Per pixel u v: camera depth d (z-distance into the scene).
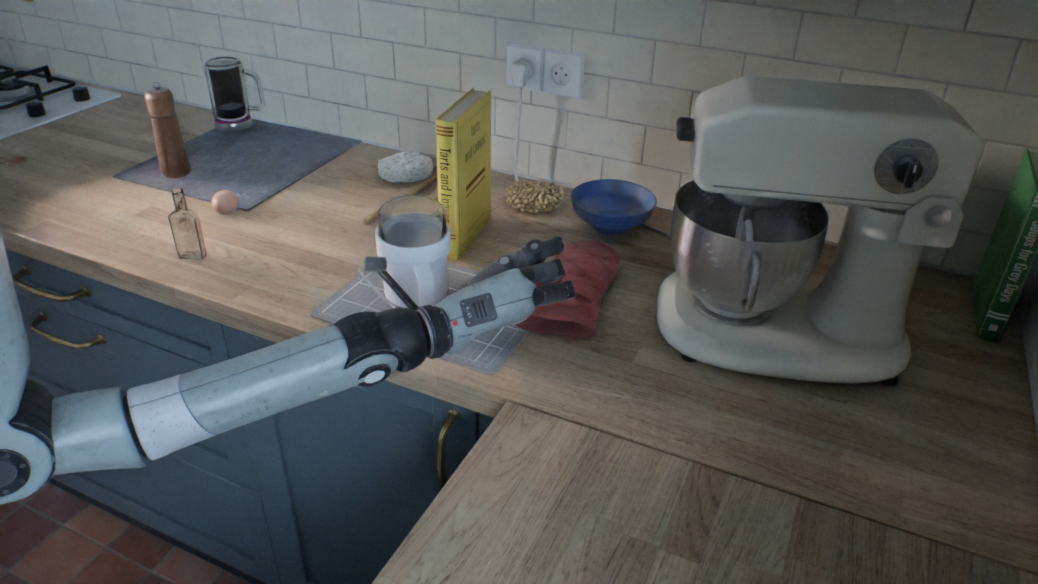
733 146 0.914
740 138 0.908
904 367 1.010
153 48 1.799
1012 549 0.787
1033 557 0.779
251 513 1.482
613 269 1.184
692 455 0.892
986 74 1.106
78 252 1.243
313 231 1.321
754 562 0.768
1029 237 1.008
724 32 1.236
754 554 0.776
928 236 0.928
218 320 1.153
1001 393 0.999
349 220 1.358
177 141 1.450
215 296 1.145
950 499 0.843
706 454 0.894
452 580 0.742
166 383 0.811
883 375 0.994
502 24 1.394
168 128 1.429
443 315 0.918
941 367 1.043
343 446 1.255
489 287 0.935
